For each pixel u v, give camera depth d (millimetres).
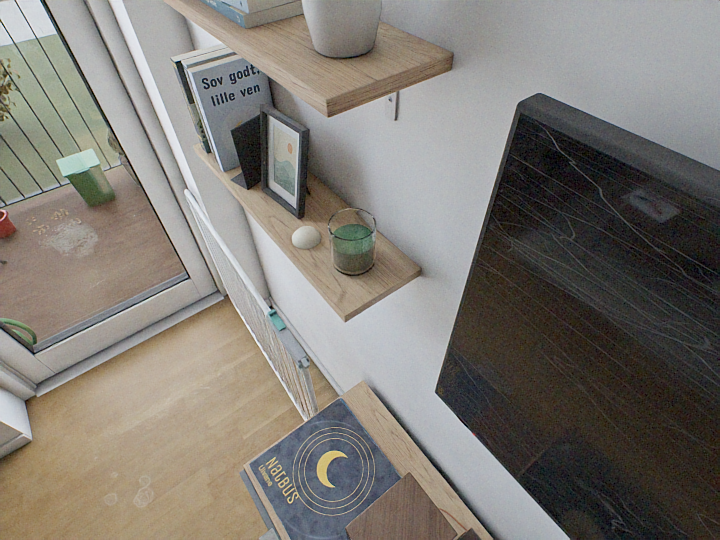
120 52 1235
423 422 1096
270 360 1845
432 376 903
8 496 1545
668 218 277
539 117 320
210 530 1460
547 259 381
